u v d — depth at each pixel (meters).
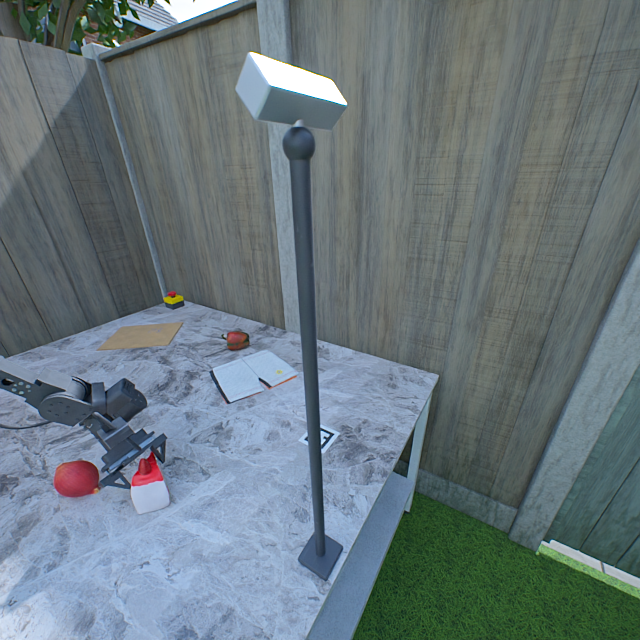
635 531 1.007
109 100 1.372
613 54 0.619
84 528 0.587
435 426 1.225
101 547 0.556
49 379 0.557
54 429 0.823
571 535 1.133
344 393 0.942
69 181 1.319
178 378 1.025
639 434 0.885
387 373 1.032
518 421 1.039
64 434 0.806
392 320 1.130
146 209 1.602
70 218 1.349
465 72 0.742
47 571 0.524
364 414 0.858
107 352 1.187
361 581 0.924
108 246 1.501
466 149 0.804
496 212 0.829
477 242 0.881
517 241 0.831
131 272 1.623
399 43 0.784
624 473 0.950
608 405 0.852
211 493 0.648
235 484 0.667
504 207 0.815
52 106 1.223
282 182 1.087
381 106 0.863
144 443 0.634
